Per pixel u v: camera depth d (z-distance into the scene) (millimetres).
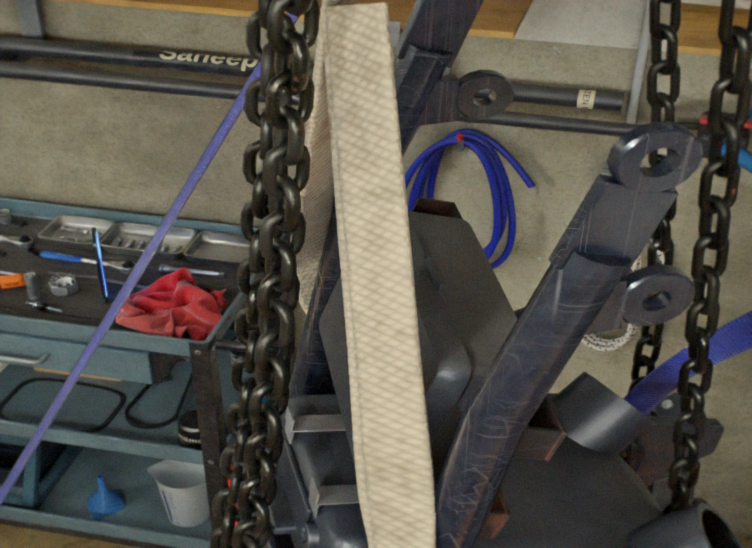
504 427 477
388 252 487
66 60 2434
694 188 2301
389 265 489
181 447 2423
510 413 473
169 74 2401
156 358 2276
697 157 418
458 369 518
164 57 2242
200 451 2413
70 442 2488
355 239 495
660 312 471
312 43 455
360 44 468
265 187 490
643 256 2427
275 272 523
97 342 798
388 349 500
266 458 594
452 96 617
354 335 509
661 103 677
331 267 675
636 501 704
